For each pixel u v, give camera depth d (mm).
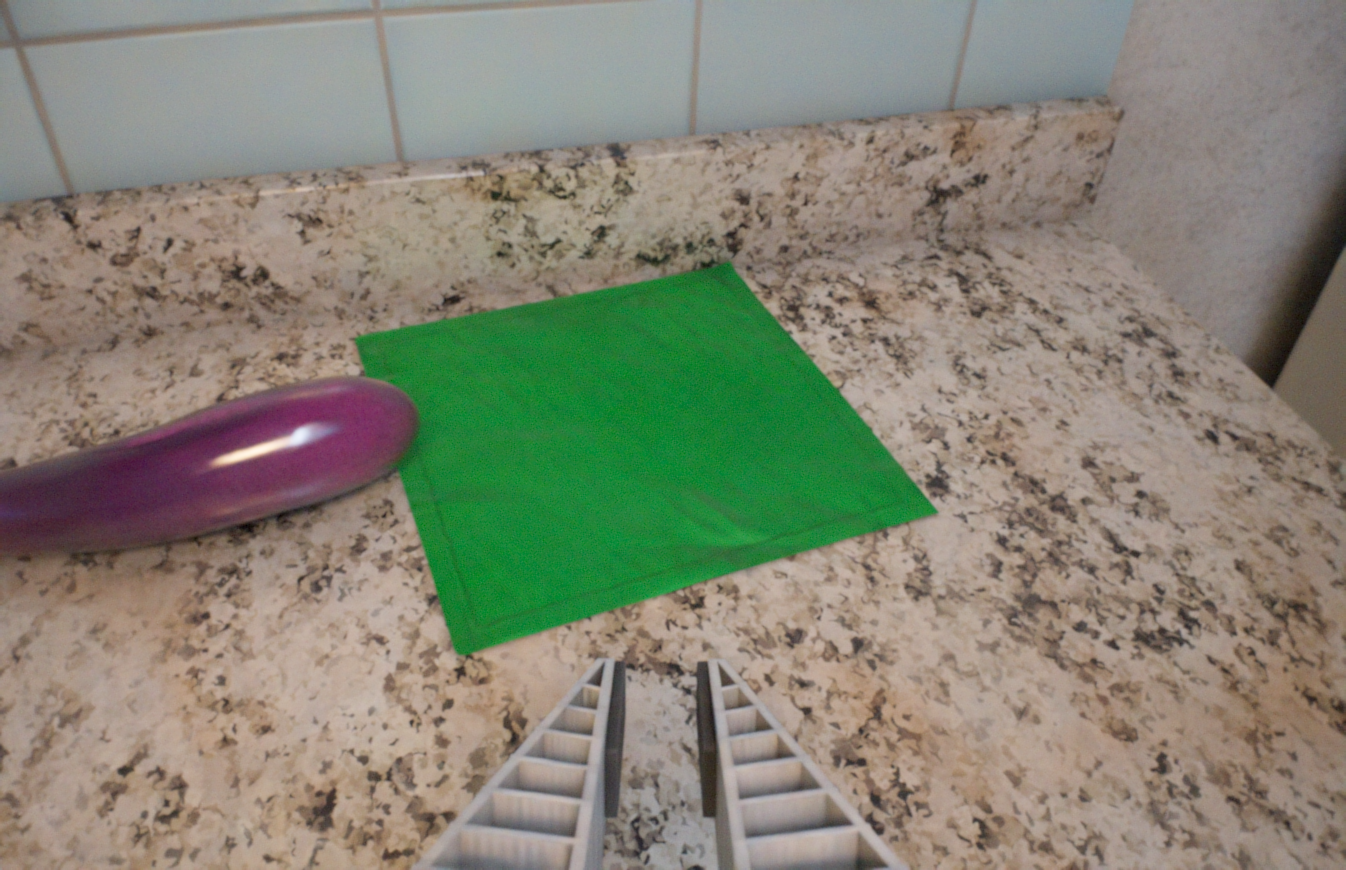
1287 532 435
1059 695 371
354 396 402
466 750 347
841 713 362
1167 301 563
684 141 534
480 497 434
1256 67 616
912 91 561
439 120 500
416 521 422
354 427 397
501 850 121
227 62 457
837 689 369
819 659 379
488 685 366
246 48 456
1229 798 342
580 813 126
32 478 381
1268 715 367
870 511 434
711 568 408
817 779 136
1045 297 563
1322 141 671
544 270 547
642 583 401
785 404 486
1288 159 673
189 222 479
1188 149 644
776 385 497
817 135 544
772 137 541
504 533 419
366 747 347
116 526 381
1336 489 456
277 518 423
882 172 565
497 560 408
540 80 501
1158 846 329
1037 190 603
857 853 123
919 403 492
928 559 417
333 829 325
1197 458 469
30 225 460
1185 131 634
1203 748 356
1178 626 396
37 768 336
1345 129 669
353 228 503
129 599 389
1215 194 676
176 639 376
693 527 425
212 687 362
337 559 407
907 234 598
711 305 546
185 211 475
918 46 544
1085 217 627
